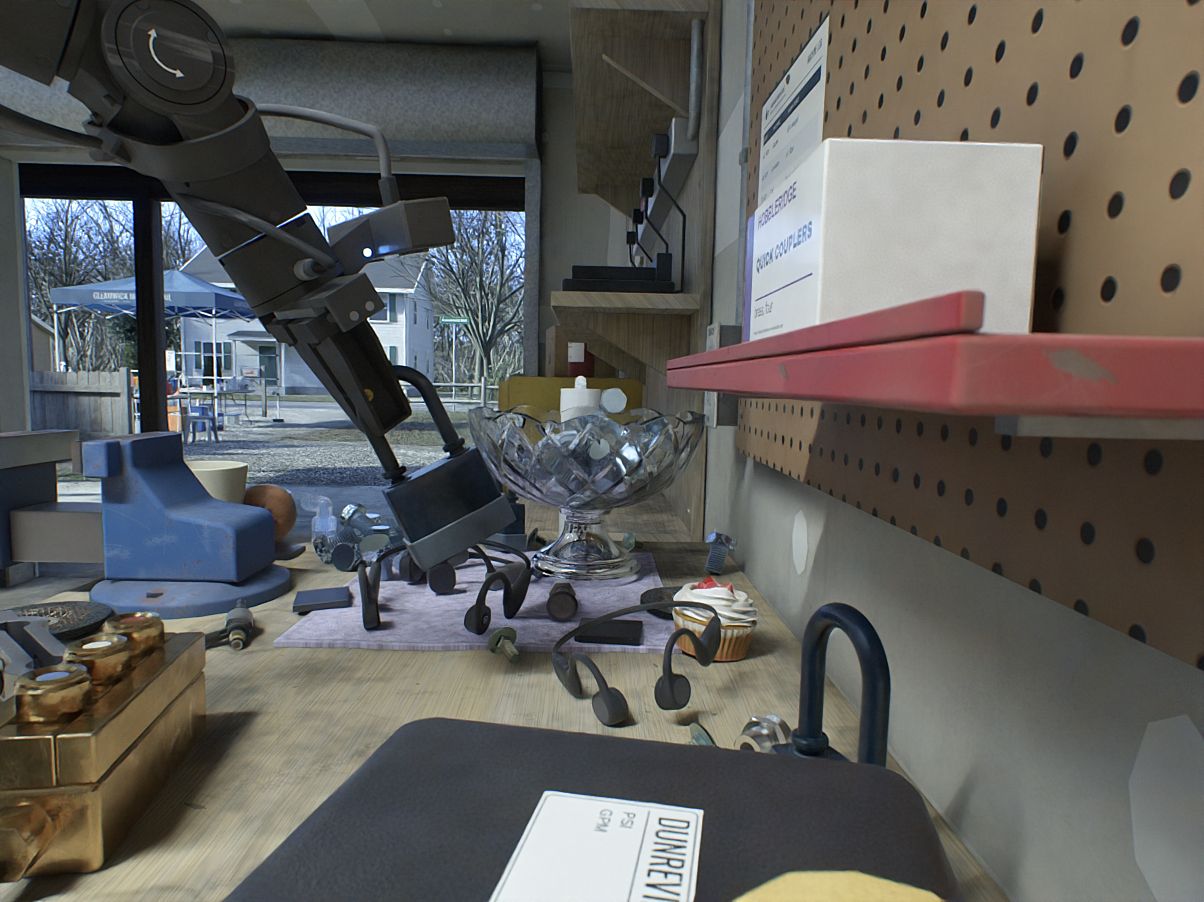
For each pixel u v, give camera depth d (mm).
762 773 182
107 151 397
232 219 396
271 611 685
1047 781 302
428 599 717
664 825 159
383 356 450
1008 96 297
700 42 1122
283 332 459
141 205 5495
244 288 426
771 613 713
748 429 757
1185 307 207
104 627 407
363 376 471
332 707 490
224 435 13599
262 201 407
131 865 329
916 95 381
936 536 350
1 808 314
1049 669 303
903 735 438
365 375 472
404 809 163
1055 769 297
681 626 591
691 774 181
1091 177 246
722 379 299
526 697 512
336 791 173
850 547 530
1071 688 289
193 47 377
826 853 151
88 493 6893
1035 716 311
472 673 552
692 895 137
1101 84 243
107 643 379
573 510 789
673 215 1511
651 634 631
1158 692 245
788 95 626
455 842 152
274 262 416
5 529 697
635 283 1215
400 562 755
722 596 579
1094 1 247
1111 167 237
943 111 351
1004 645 335
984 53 315
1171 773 238
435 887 139
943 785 388
